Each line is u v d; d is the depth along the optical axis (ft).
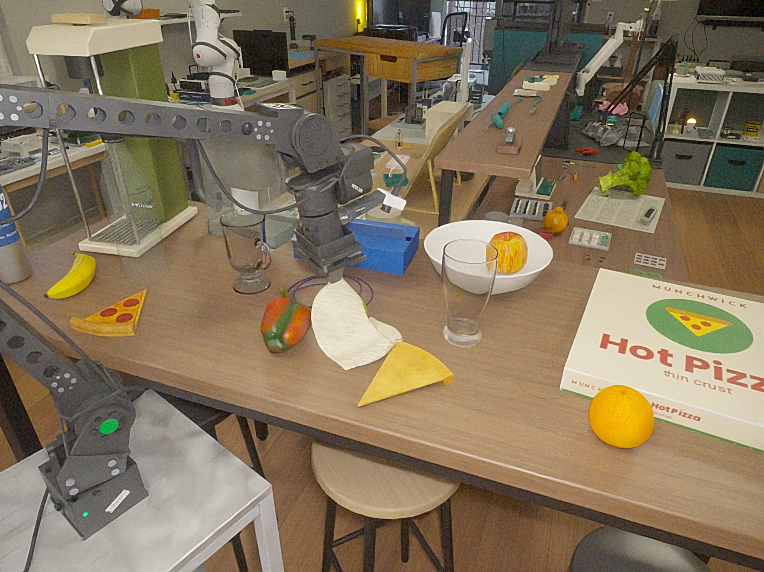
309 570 4.873
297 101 13.709
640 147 7.951
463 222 3.613
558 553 5.037
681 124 14.135
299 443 6.181
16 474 2.532
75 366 2.114
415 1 22.111
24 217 9.250
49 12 9.000
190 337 2.866
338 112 15.844
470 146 3.956
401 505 3.036
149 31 3.501
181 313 3.065
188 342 2.828
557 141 7.821
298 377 2.592
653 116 13.077
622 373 2.425
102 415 2.102
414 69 11.456
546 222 5.235
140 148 3.713
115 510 2.316
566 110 7.593
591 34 9.874
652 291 3.054
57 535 2.262
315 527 5.250
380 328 2.937
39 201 9.456
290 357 2.726
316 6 17.175
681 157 13.242
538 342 2.854
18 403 3.635
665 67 20.467
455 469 2.335
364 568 3.410
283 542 5.110
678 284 3.401
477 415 2.380
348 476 3.207
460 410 2.407
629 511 2.026
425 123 8.641
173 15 10.627
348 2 19.225
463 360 2.717
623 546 3.282
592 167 7.112
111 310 3.028
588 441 2.254
